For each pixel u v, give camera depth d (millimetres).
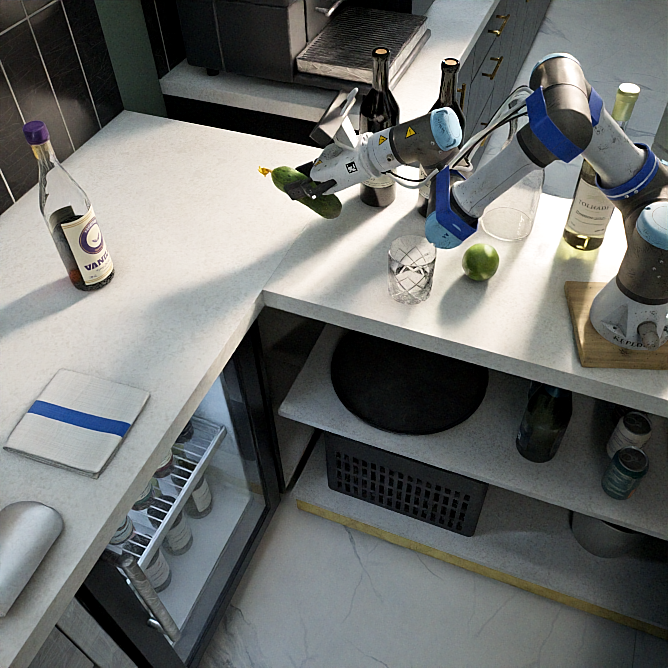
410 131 1004
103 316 1116
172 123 1534
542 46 3734
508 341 1055
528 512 1693
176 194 1344
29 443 932
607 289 1021
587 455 1366
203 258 1209
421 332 1073
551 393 1214
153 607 1027
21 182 1341
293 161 1413
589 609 1616
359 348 1571
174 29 1679
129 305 1132
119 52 1518
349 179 1074
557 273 1158
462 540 1647
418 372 1518
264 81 1659
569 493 1309
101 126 1522
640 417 1292
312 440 1997
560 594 1617
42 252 1233
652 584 1557
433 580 1699
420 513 1657
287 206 1307
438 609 1649
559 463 1355
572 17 3996
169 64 1699
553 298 1117
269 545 1775
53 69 1338
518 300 1116
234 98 1636
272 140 1472
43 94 1332
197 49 1616
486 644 1589
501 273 1161
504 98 3016
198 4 1526
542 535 1650
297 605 1665
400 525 1679
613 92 3365
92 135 1501
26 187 1357
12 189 1323
